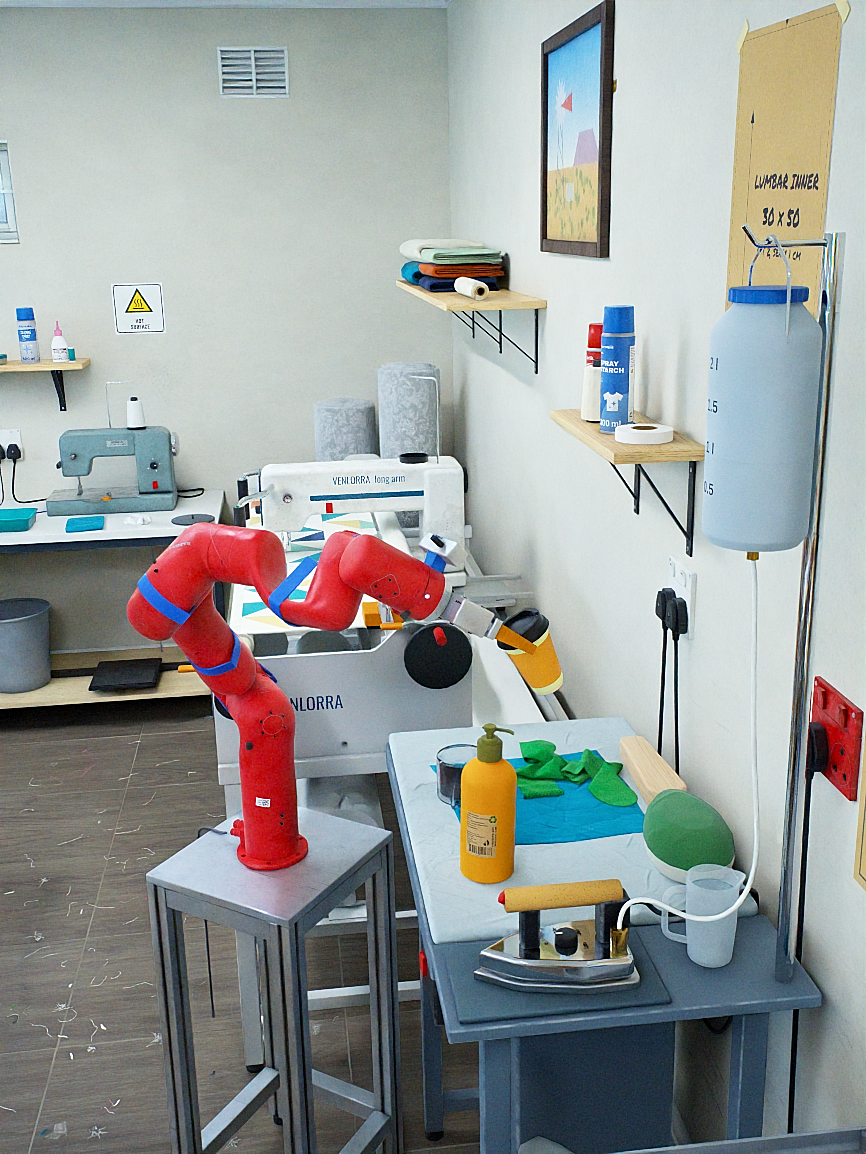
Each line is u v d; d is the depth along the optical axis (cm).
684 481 205.5
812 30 148.5
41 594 481.5
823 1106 163.9
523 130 320.0
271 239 454.7
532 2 301.2
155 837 366.1
